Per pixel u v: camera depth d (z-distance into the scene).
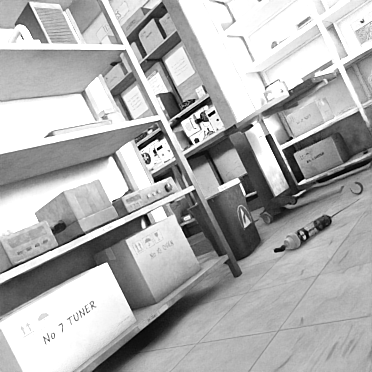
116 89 4.472
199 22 3.204
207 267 1.742
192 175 1.834
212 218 1.833
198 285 2.052
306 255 1.632
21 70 1.535
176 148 1.817
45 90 1.811
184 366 1.143
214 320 1.404
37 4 1.632
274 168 3.278
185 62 4.057
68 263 1.679
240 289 1.618
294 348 0.936
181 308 1.775
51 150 1.438
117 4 4.349
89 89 2.051
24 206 1.625
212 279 2.030
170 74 4.206
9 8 1.725
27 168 1.517
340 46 3.230
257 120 2.862
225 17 3.581
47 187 1.729
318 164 3.249
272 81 3.634
